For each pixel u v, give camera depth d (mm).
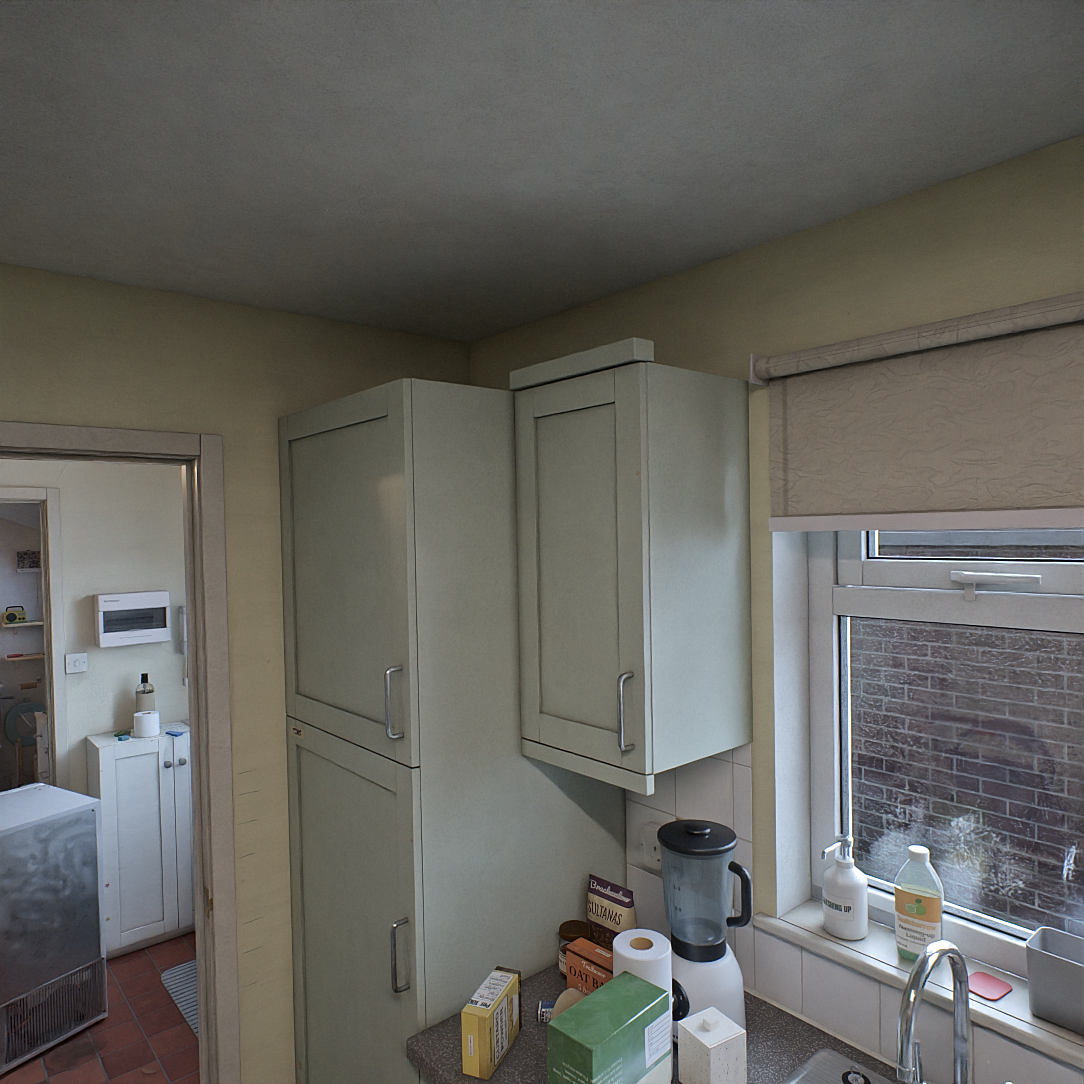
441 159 1134
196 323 1756
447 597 1488
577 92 967
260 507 1853
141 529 3688
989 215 1190
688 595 1411
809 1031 1433
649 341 1339
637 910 1793
